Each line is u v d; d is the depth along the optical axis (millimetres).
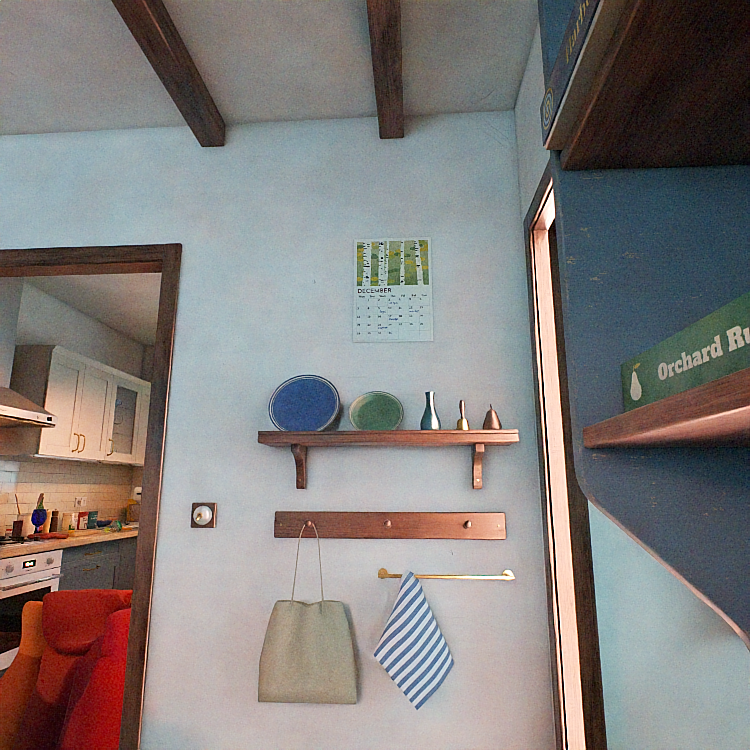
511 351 1972
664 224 565
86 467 4703
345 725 1745
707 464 511
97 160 2279
